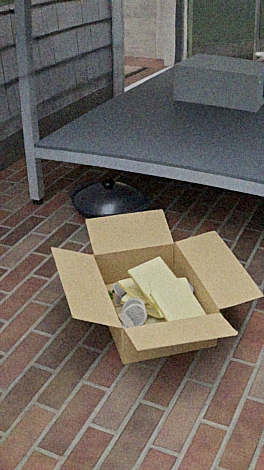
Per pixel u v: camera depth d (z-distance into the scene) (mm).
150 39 4591
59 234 1673
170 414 1111
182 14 2511
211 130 1776
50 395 1151
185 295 1294
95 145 1655
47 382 1180
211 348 1266
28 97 1576
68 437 1063
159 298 1265
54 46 2111
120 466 1010
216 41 3570
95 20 2315
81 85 2434
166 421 1097
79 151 1633
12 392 1156
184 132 1753
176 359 1238
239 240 1646
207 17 3372
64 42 2168
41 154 1694
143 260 1440
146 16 6135
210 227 1706
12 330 1316
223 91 1966
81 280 1254
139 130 1766
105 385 1175
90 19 2275
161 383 1179
